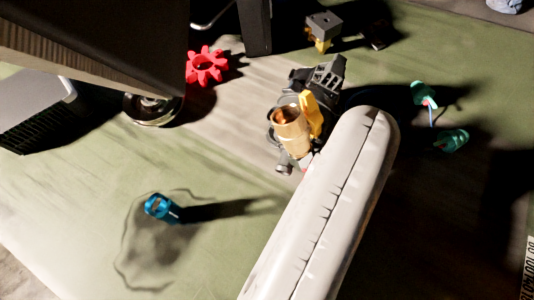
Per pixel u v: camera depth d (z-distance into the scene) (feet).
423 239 0.965
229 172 1.139
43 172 1.189
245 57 1.469
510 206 1.005
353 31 1.527
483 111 1.218
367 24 1.550
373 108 0.572
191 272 0.956
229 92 1.352
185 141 1.227
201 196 1.093
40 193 1.139
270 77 1.387
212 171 1.146
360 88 1.319
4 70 1.527
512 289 0.876
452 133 1.059
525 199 1.014
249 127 1.243
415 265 0.927
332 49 1.465
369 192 0.451
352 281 0.914
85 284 0.956
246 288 0.602
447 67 1.357
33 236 1.051
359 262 0.941
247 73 1.408
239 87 1.365
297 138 0.778
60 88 1.223
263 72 1.407
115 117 1.318
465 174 1.075
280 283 0.429
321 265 0.424
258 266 0.663
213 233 1.018
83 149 1.236
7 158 1.235
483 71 1.331
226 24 1.619
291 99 1.002
